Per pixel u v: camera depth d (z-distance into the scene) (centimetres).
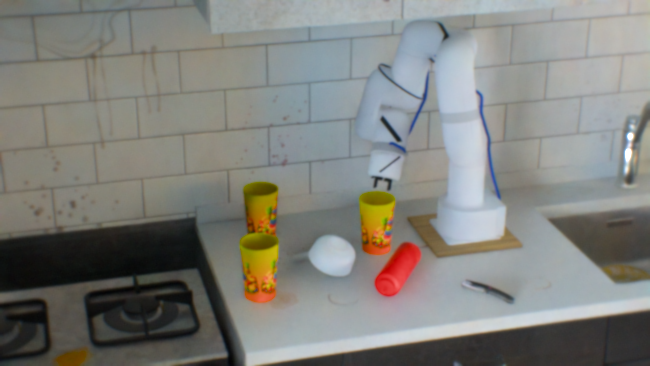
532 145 283.2
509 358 234.8
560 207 277.6
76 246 261.0
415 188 278.5
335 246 241.9
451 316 227.8
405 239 259.5
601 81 281.1
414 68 244.8
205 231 263.3
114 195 258.9
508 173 284.0
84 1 239.8
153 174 259.4
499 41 269.3
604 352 241.6
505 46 270.2
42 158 251.0
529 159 284.6
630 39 278.5
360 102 253.5
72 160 253.0
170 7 245.1
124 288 243.8
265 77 257.2
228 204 266.8
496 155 281.6
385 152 250.8
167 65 250.0
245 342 218.7
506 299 232.6
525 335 233.6
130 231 263.1
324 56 259.0
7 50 239.7
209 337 227.0
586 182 289.5
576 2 234.5
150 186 260.3
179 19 246.6
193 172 261.8
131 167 257.3
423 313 228.8
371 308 230.6
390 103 249.2
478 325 226.9
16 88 243.3
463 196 254.1
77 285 246.9
